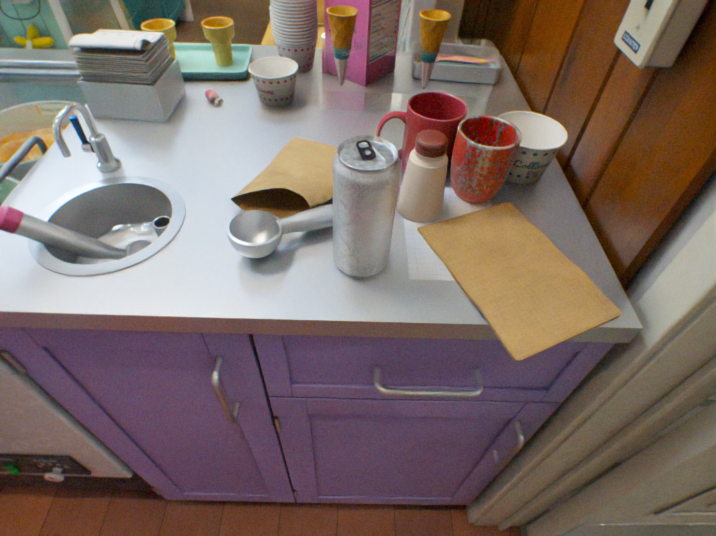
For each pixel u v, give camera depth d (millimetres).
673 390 545
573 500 901
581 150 629
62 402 650
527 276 510
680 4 394
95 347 530
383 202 422
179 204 576
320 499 1051
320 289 492
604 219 566
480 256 528
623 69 534
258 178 600
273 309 471
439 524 1139
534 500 929
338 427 725
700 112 411
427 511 1159
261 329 478
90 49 653
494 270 516
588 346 522
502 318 469
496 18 1018
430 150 503
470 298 488
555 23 714
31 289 477
